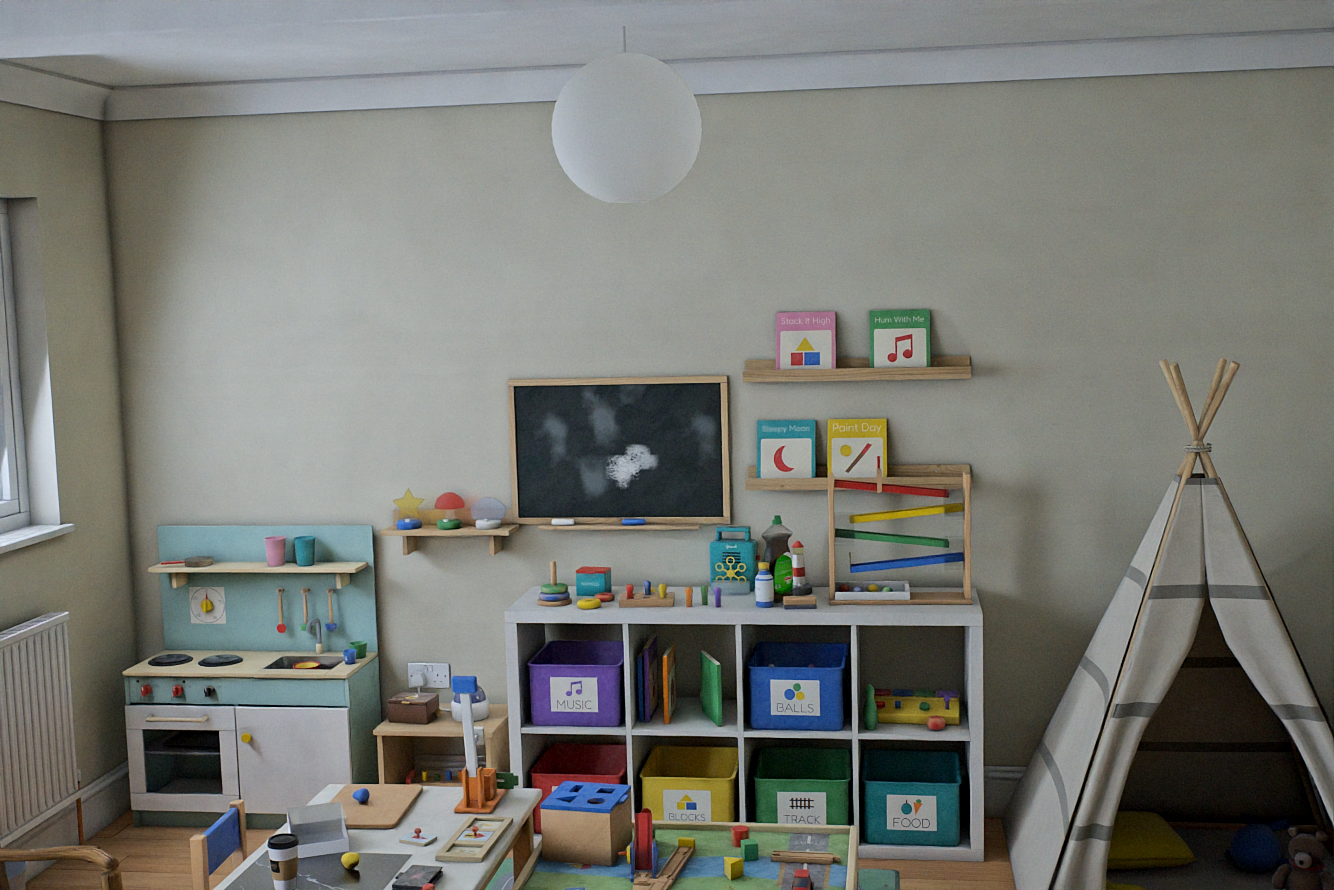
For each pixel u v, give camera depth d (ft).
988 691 16.461
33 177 15.790
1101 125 15.653
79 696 16.576
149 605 17.775
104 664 17.108
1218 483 13.922
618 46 14.912
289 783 16.549
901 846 15.425
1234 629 13.626
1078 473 16.070
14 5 10.051
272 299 17.149
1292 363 15.637
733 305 16.404
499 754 16.503
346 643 17.353
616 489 16.773
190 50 14.456
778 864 11.491
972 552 16.322
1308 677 13.441
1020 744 16.473
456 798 12.178
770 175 16.196
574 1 9.516
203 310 17.282
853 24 13.979
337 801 12.064
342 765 16.437
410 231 16.832
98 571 17.000
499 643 17.205
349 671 16.448
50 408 16.093
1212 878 14.624
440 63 15.729
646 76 10.999
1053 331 15.948
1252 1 13.324
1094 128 15.666
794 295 16.297
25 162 15.647
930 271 16.063
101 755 17.022
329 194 16.919
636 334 16.592
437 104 16.597
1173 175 15.605
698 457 16.601
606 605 15.862
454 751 17.425
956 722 15.529
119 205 17.290
